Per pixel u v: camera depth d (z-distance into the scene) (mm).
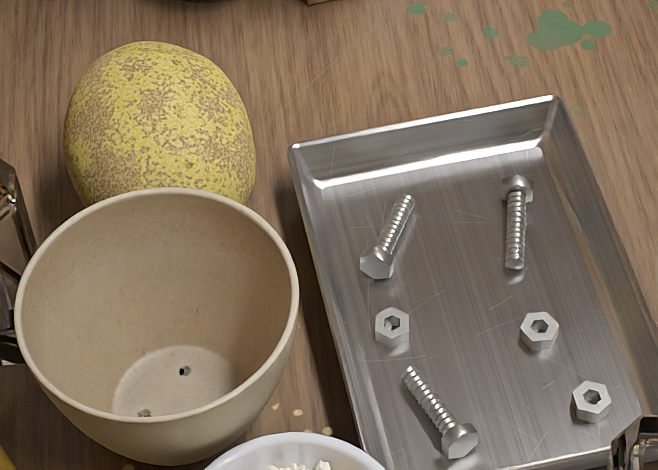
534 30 748
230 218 604
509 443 612
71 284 610
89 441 624
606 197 686
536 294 653
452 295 654
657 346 614
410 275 661
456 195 685
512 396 624
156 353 641
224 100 648
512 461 607
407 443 613
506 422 617
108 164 631
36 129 723
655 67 731
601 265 656
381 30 752
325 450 574
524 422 617
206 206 606
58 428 628
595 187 662
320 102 726
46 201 698
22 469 618
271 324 609
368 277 661
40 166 710
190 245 621
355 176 693
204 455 588
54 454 621
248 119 662
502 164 695
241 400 554
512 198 671
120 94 638
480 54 740
